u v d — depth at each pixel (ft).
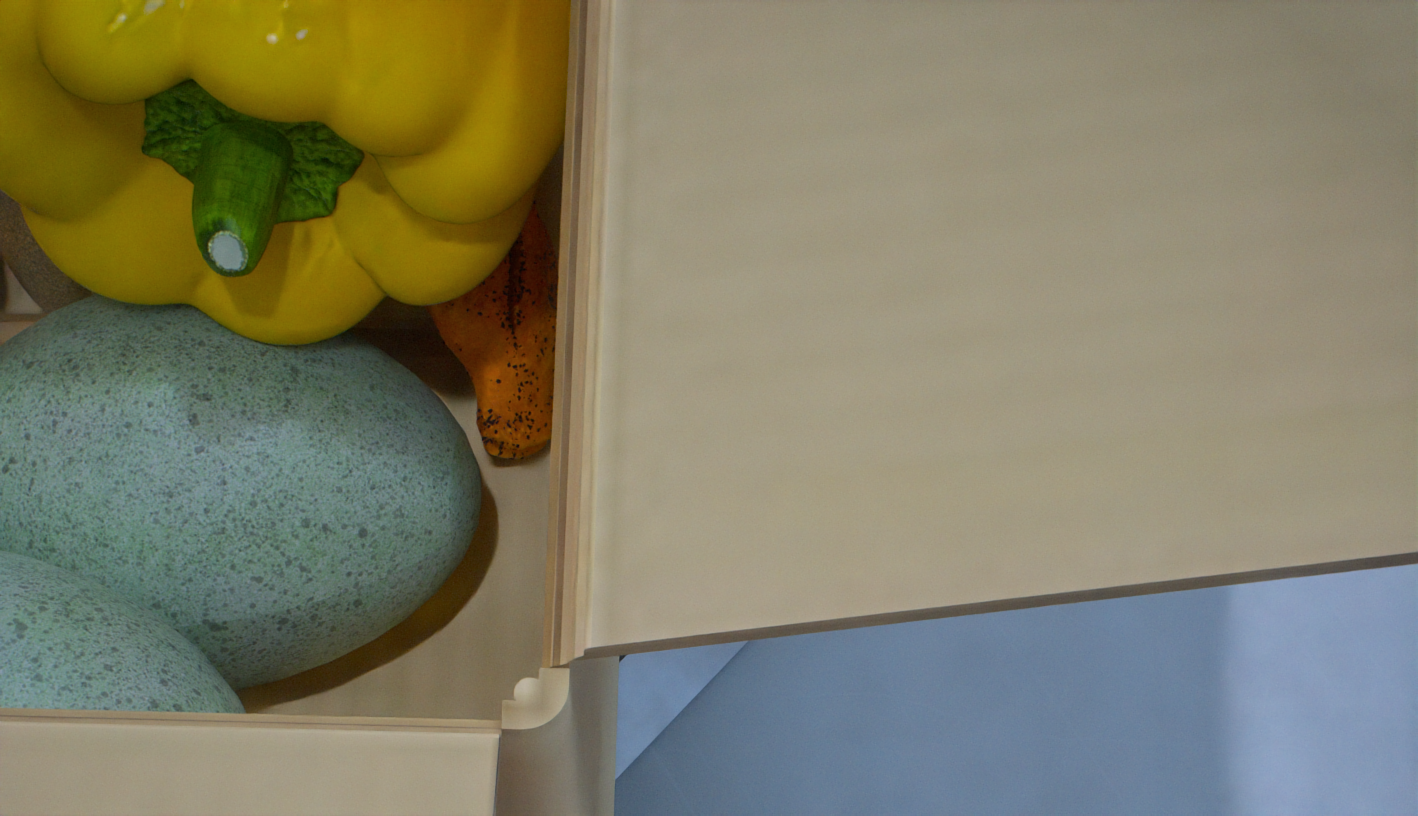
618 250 1.322
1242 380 1.221
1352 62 1.240
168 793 1.262
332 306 1.774
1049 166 1.270
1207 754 1.957
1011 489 1.240
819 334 1.283
